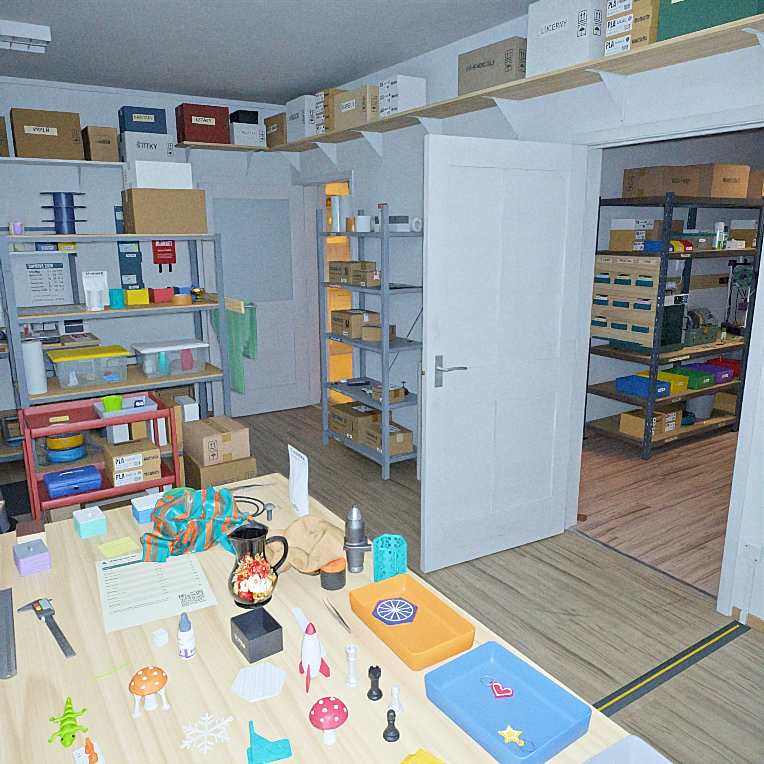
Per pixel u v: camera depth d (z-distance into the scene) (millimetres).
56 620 1240
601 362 5098
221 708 1009
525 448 3272
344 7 3152
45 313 3010
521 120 3396
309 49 3880
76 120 4519
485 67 3163
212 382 5561
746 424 2584
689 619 2739
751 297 4980
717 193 4635
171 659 1125
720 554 3281
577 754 916
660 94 2726
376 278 4319
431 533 3077
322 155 5234
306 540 1378
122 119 4767
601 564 3192
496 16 3301
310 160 5417
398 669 1095
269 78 4614
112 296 3193
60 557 1480
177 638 1183
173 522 1477
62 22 3348
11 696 1038
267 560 1291
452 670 1057
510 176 2881
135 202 3133
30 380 3018
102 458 3283
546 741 935
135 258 5136
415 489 4128
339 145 4989
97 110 4841
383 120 3966
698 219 5440
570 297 3192
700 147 5269
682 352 4701
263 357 5773
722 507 3831
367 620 1201
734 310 6014
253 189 5421
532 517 3374
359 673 1086
